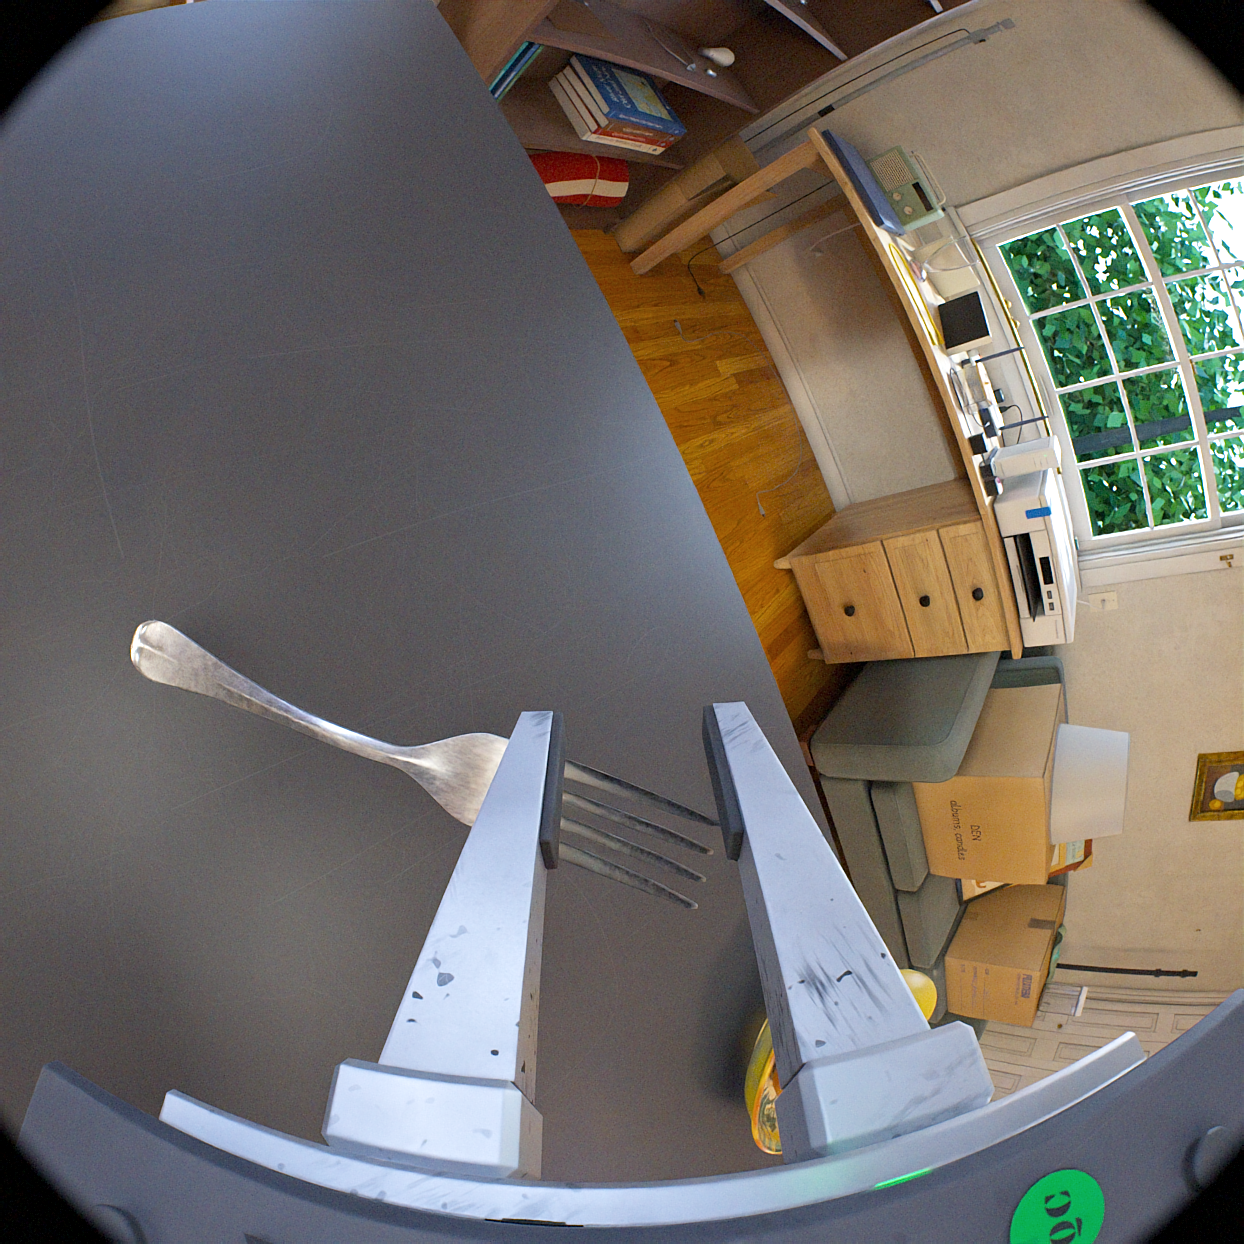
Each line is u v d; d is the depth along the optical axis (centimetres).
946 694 143.2
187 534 18.7
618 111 90.9
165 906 16.0
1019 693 151.6
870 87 106.4
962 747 132.2
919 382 168.1
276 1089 16.7
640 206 139.4
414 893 23.6
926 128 114.2
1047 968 153.5
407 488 25.6
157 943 15.3
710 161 120.4
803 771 43.6
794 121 140.1
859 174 102.7
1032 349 137.7
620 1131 28.5
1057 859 165.4
